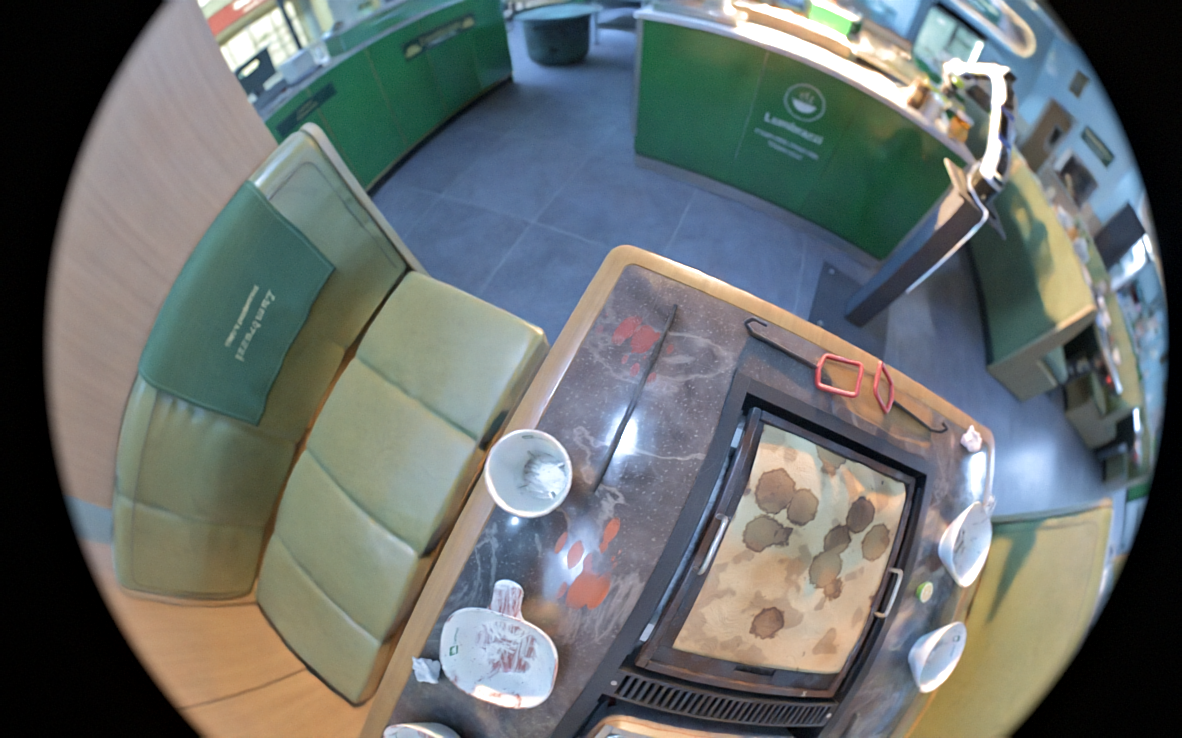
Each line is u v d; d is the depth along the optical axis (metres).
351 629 0.468
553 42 1.959
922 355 1.198
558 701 0.236
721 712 0.234
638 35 0.959
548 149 1.681
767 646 0.267
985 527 0.239
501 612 0.244
